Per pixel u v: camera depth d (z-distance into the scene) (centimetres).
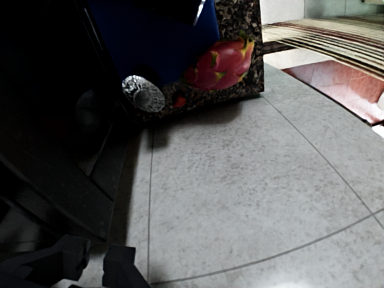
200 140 30.7
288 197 19.0
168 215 21.0
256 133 28.8
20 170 7.9
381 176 17.1
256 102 36.2
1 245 12.7
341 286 11.1
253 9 25.9
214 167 25.3
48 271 6.1
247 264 14.9
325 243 14.2
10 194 8.5
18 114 8.5
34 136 9.5
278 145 25.6
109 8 22.7
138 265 16.8
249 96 38.8
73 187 12.0
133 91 22.1
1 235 11.3
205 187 23.0
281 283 12.8
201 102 35.7
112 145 20.2
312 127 26.7
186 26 26.3
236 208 19.7
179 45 28.1
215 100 35.9
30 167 8.7
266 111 32.9
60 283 15.9
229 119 33.6
